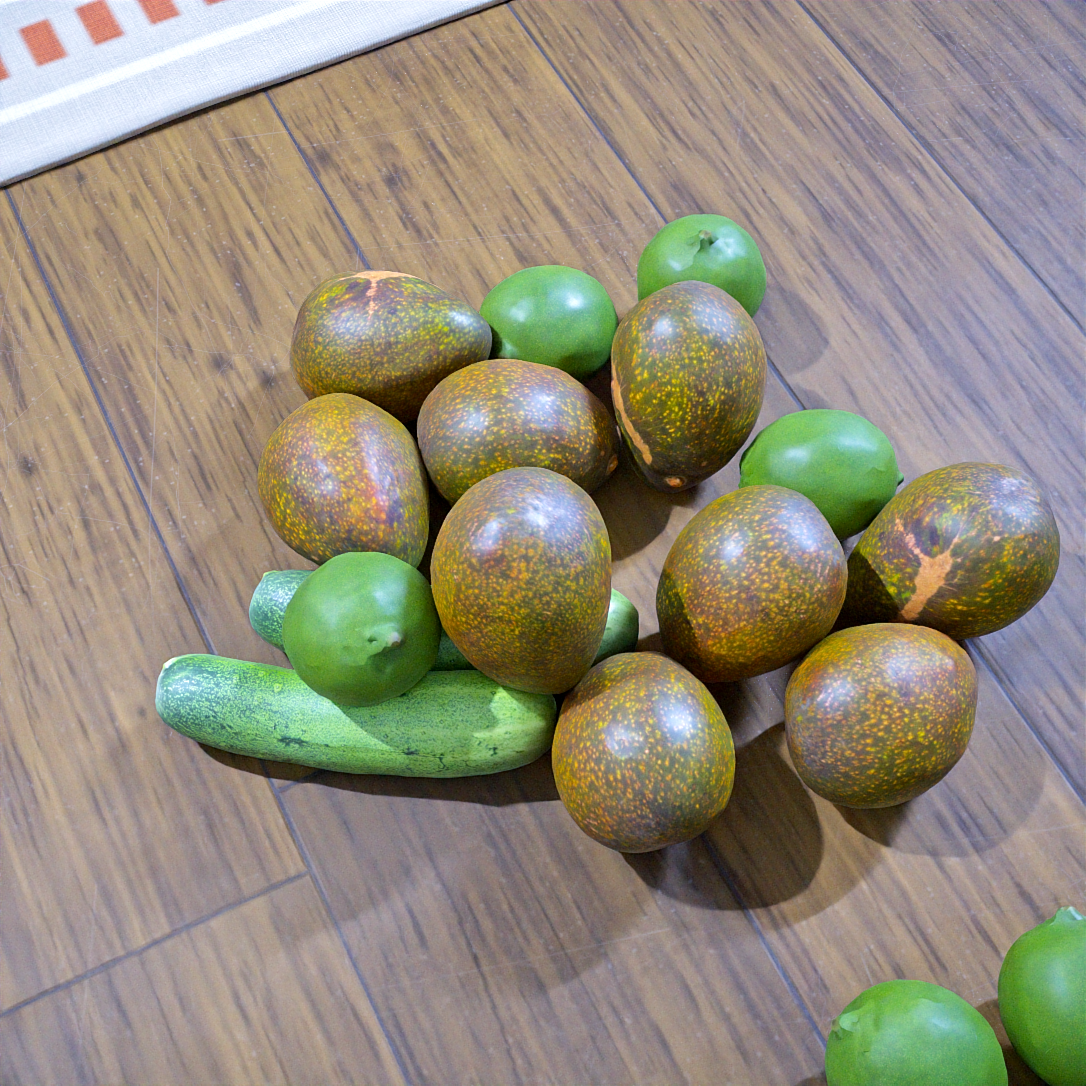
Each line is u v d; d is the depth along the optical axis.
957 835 0.670
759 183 0.856
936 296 0.816
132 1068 0.622
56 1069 0.622
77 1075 0.621
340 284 0.736
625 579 0.733
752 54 0.906
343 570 0.624
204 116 0.883
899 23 0.919
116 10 0.919
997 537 0.650
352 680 0.614
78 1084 0.619
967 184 0.856
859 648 0.636
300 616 0.620
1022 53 0.907
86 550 0.741
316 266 0.828
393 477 0.683
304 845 0.669
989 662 0.711
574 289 0.745
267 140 0.873
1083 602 0.726
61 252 0.833
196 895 0.658
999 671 0.709
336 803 0.678
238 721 0.659
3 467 0.765
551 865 0.664
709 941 0.647
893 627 0.649
